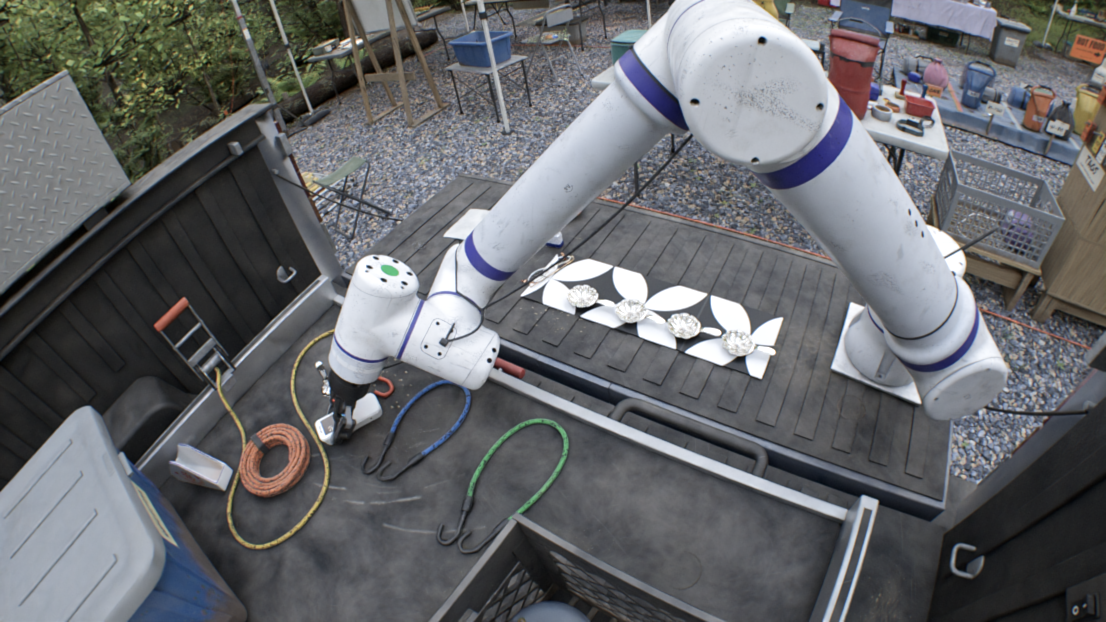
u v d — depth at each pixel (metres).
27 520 0.454
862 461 0.750
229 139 0.953
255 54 4.234
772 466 0.847
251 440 0.839
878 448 0.755
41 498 0.483
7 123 0.525
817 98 0.345
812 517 0.620
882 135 1.738
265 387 0.972
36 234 0.631
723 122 0.379
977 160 1.786
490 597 0.439
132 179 4.691
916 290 0.484
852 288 1.046
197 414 0.868
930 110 1.768
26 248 0.618
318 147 4.465
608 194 2.953
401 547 0.689
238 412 0.930
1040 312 1.685
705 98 0.367
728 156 0.402
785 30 0.325
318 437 0.860
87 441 0.553
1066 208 1.493
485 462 0.777
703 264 1.181
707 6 0.402
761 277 1.120
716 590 0.577
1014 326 1.750
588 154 0.611
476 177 1.659
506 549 0.426
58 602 0.365
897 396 0.814
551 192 0.659
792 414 0.852
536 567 0.514
